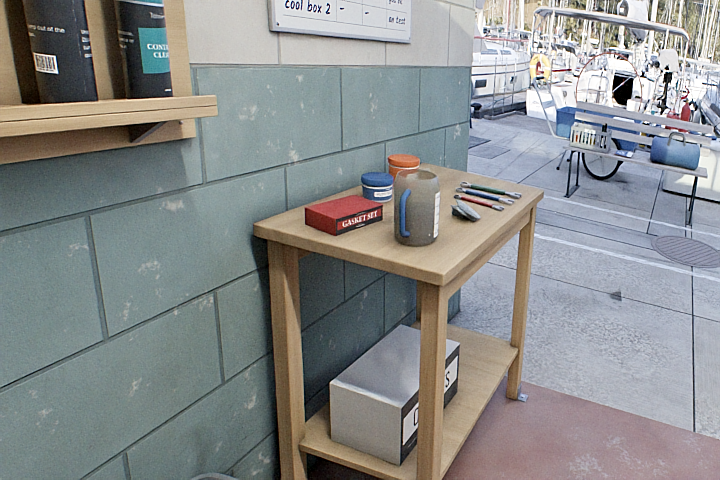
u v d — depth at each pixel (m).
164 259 1.016
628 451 1.891
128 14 0.811
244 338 1.251
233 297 1.198
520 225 1.743
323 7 1.319
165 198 0.998
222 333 1.184
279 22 1.188
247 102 1.150
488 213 1.533
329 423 1.476
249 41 1.130
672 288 3.343
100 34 0.829
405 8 1.688
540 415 1.996
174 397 1.087
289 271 1.251
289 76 1.259
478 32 13.375
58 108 0.705
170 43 0.942
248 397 1.295
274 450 1.421
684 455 1.920
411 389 1.399
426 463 1.278
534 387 2.151
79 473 0.922
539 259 3.430
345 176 1.538
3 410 0.796
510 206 1.632
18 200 0.773
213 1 1.031
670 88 16.203
